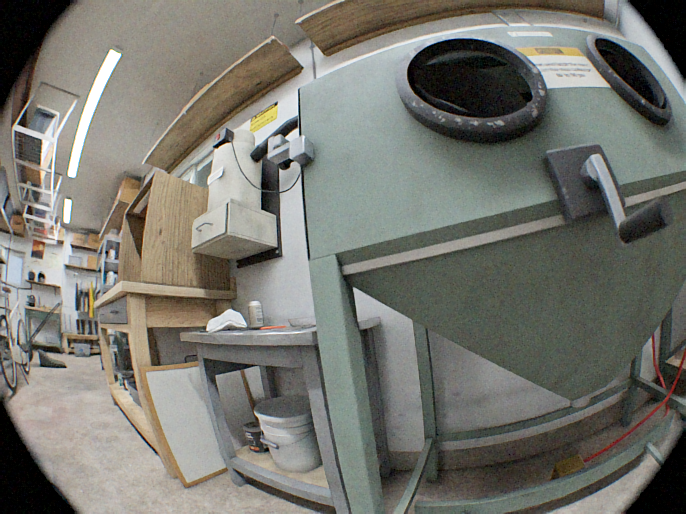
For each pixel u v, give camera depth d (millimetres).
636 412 275
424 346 732
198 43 1183
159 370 715
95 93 968
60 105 726
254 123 1438
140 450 630
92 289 3084
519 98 247
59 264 2513
